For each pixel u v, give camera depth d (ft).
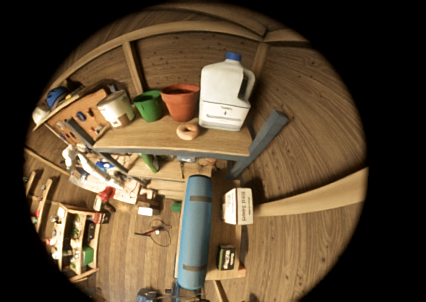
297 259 0.361
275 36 0.329
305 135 0.539
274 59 0.621
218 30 0.544
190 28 0.543
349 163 0.188
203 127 1.272
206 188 1.268
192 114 1.254
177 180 2.180
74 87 0.970
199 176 1.335
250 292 0.589
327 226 0.258
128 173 2.177
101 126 2.029
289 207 0.559
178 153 1.185
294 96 0.567
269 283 0.457
